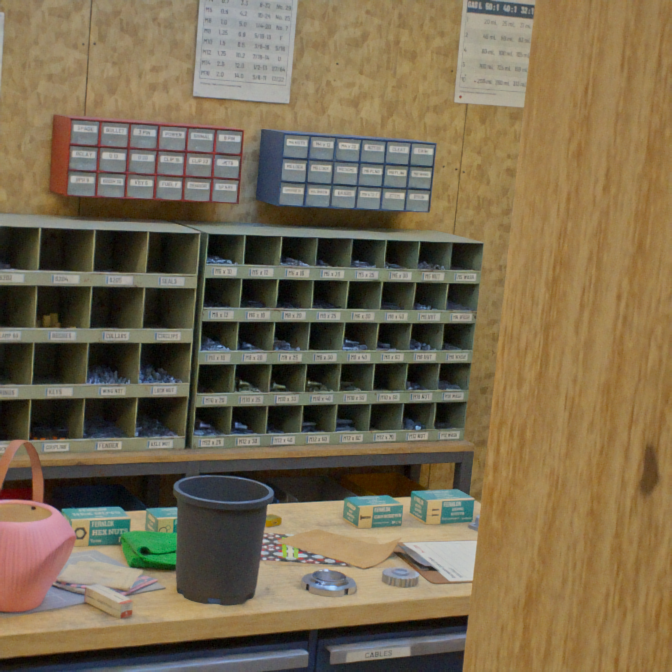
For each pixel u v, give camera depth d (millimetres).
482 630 432
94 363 4281
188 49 4236
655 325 363
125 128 4028
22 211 4117
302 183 4313
